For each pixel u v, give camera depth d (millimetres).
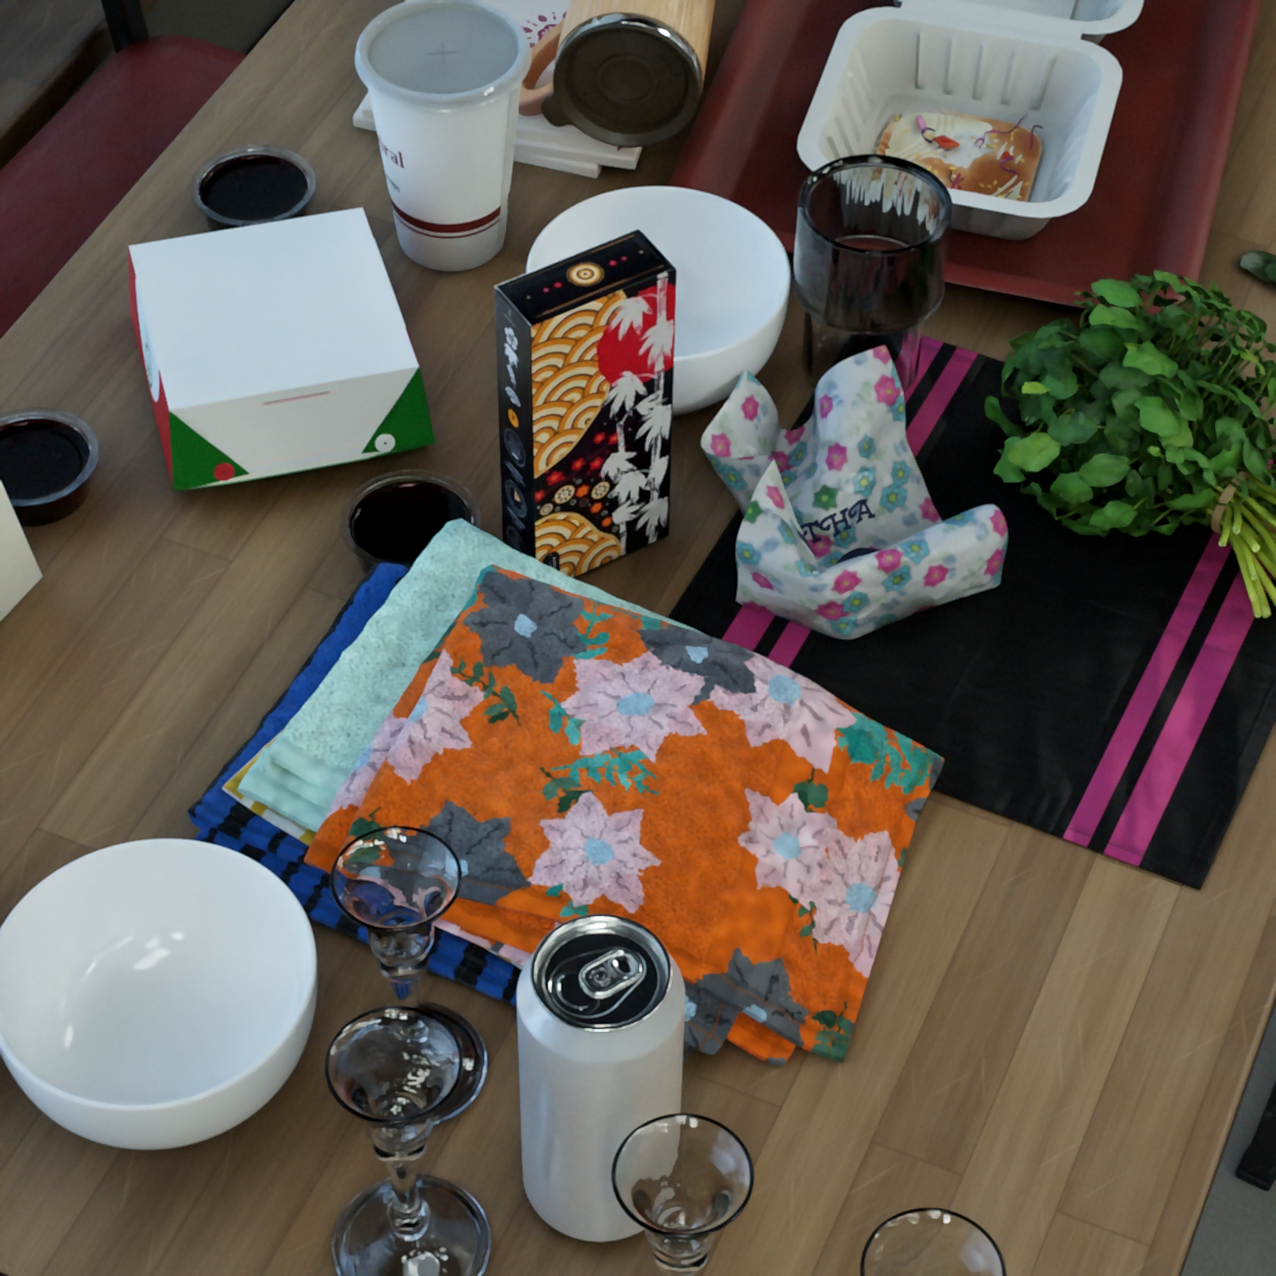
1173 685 1415
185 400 1454
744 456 1490
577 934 1127
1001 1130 1246
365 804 1288
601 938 1124
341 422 1479
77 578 1455
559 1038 1098
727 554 1470
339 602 1447
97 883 1262
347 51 1748
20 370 1557
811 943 1292
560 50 1599
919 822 1358
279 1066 1197
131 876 1267
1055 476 1511
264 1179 1225
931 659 1425
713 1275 1197
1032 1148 1240
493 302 1598
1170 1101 1257
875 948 1304
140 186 1661
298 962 1246
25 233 2059
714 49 1754
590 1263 1200
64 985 1265
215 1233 1208
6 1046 1186
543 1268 1199
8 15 2248
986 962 1305
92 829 1349
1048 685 1414
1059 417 1420
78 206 2076
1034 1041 1277
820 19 1771
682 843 1284
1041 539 1480
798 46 1753
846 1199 1222
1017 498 1500
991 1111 1252
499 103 1527
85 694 1404
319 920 1309
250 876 1256
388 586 1415
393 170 1567
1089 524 1465
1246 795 1371
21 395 1544
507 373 1361
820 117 1636
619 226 1568
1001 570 1447
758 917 1283
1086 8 1776
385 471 1509
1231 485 1446
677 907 1267
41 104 2191
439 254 1603
